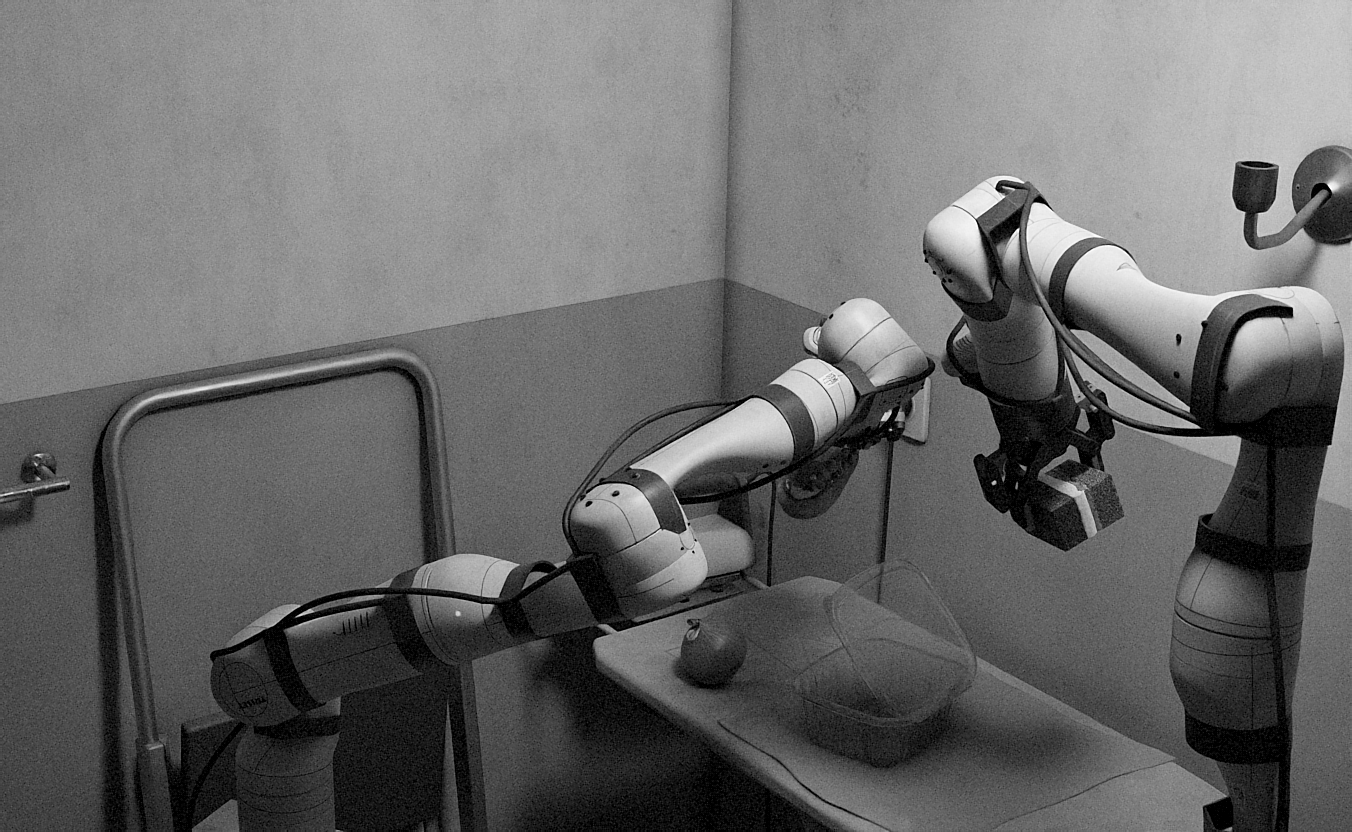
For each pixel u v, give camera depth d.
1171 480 2.016
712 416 1.671
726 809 2.828
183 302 2.145
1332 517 1.857
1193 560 1.384
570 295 2.465
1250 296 1.310
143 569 2.201
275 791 1.767
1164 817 1.906
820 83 2.379
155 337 2.136
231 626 2.290
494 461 2.460
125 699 2.231
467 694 2.404
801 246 2.464
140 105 2.056
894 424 1.963
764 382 2.576
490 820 2.614
